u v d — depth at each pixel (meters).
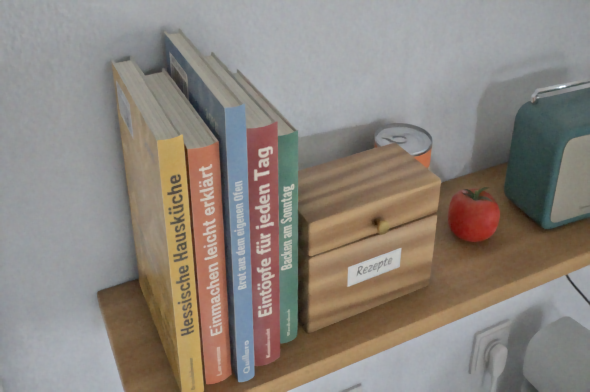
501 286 0.763
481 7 0.852
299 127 0.799
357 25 0.778
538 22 0.909
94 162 0.699
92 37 0.645
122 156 0.710
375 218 0.679
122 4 0.646
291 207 0.623
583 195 0.837
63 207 0.703
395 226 0.698
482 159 0.970
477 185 0.940
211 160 0.545
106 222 0.734
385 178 0.706
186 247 0.562
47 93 0.648
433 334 1.088
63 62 0.643
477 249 0.819
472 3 0.843
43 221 0.700
